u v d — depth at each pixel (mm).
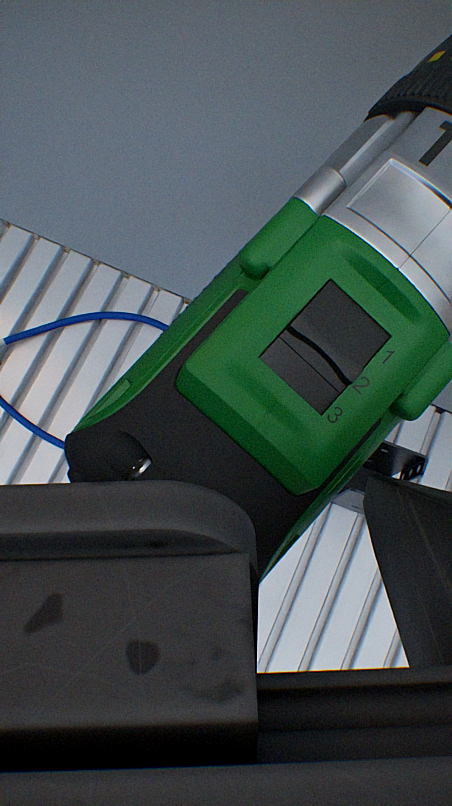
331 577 531
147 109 359
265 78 300
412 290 121
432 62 143
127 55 325
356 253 121
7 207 571
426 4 233
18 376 563
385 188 124
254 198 396
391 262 121
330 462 121
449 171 127
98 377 567
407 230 122
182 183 415
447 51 142
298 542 537
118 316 577
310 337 118
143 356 137
